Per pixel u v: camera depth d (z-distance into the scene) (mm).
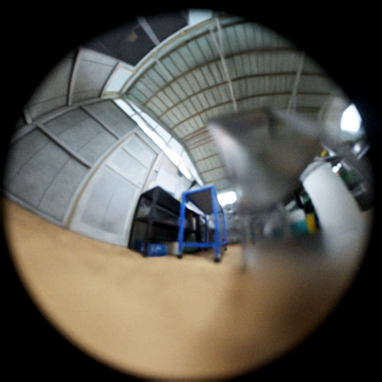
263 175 248
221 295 165
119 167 1076
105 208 803
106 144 823
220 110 1950
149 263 512
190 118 2281
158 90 1144
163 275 347
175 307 114
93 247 346
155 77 733
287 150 130
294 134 76
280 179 243
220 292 186
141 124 1584
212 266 551
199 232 1835
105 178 852
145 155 1632
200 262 705
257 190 102
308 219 322
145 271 347
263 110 197
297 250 69
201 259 841
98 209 709
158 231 1521
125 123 1115
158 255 823
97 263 197
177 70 640
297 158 131
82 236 405
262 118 241
